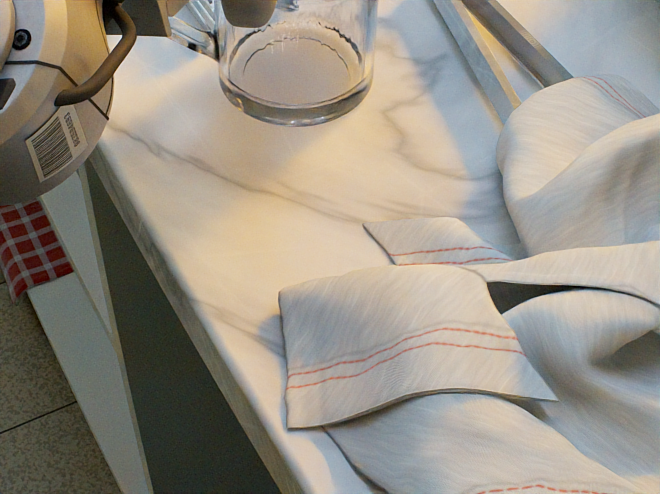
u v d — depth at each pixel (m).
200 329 0.421
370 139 0.481
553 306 0.373
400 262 0.432
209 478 0.996
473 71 0.515
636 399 0.366
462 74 0.513
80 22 0.239
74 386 1.347
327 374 0.390
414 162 0.473
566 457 0.350
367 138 0.482
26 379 1.480
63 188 1.008
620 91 0.470
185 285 0.425
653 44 0.536
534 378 0.371
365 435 0.375
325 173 0.467
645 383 0.379
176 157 0.471
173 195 0.456
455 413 0.360
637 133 0.411
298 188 0.460
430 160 0.474
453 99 0.501
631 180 0.415
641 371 0.383
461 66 0.517
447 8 0.523
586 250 0.390
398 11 0.545
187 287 0.424
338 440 0.379
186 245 0.438
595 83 0.463
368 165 0.471
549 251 0.407
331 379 0.388
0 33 0.221
